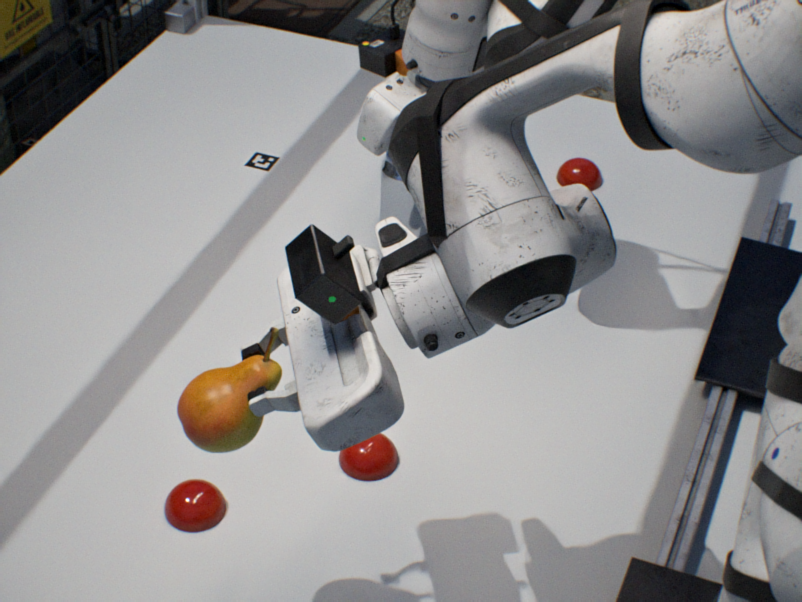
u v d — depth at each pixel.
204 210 1.777
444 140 0.942
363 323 1.059
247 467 1.413
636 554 1.328
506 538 1.343
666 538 1.306
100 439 1.440
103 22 2.735
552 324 1.606
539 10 1.343
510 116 0.940
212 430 1.070
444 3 1.418
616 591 1.291
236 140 1.913
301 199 1.800
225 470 1.409
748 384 1.475
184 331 1.583
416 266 1.034
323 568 1.308
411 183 0.970
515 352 1.565
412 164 0.960
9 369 1.524
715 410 1.451
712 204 1.811
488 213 0.932
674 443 1.452
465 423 1.471
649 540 1.342
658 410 1.492
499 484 1.401
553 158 1.892
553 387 1.519
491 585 1.295
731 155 0.794
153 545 1.325
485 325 1.044
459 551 1.328
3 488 1.379
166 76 2.056
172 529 1.342
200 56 2.107
